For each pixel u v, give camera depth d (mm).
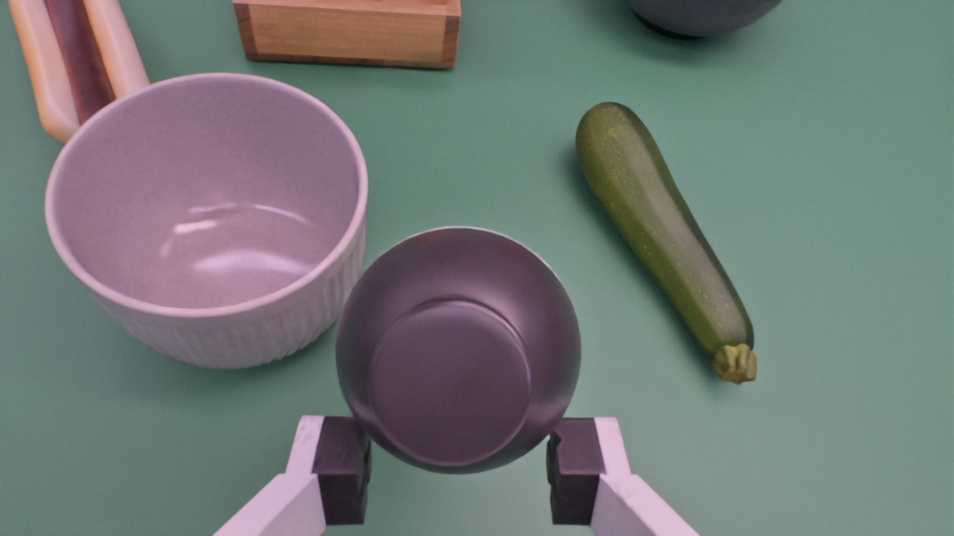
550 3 563
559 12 558
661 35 560
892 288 456
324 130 352
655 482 366
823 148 516
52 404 347
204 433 349
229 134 376
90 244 328
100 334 368
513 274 128
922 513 378
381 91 487
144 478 334
